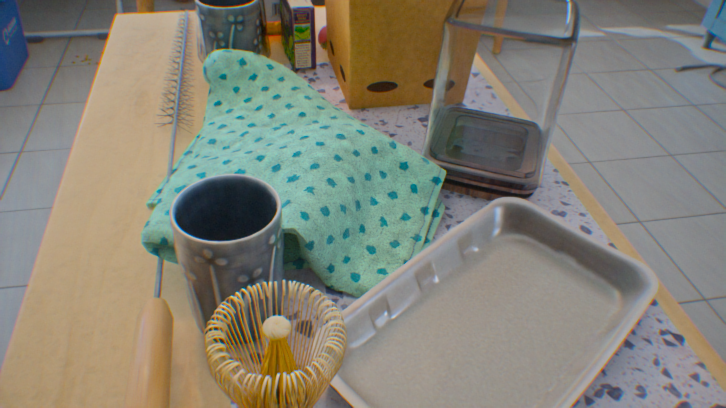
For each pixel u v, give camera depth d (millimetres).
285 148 450
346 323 362
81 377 351
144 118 579
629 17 3272
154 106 598
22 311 388
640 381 362
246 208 366
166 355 330
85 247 437
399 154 472
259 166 436
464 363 364
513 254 442
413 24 551
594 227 474
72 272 417
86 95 2391
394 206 454
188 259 322
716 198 2003
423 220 454
